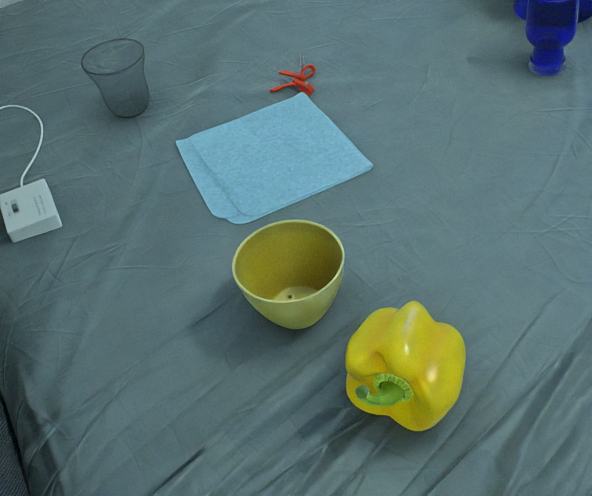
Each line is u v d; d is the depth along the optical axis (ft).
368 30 3.499
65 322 2.523
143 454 2.151
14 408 2.434
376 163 2.869
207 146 3.042
